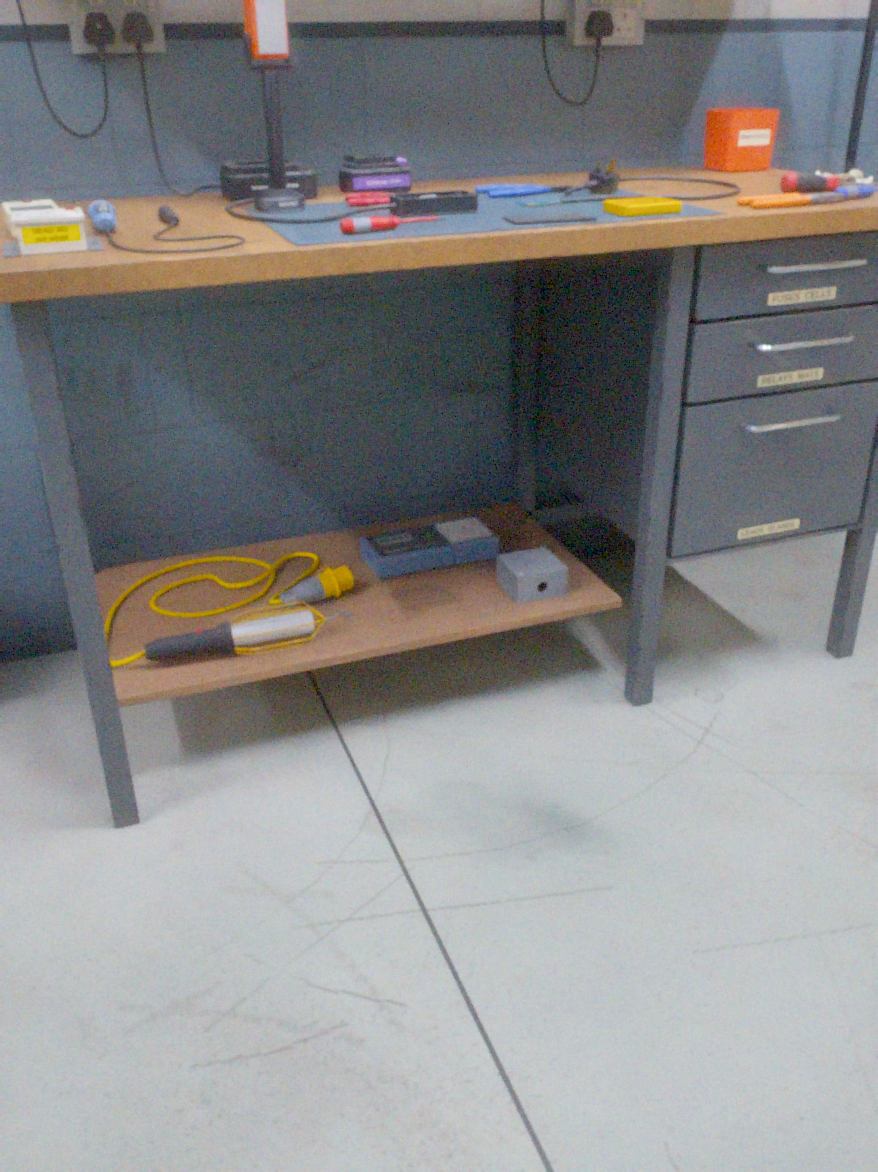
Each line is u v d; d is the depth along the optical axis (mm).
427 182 1973
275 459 2147
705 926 1474
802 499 1881
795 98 2206
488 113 1996
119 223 1565
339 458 2196
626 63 2048
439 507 2332
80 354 1925
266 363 2054
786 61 2163
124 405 1993
